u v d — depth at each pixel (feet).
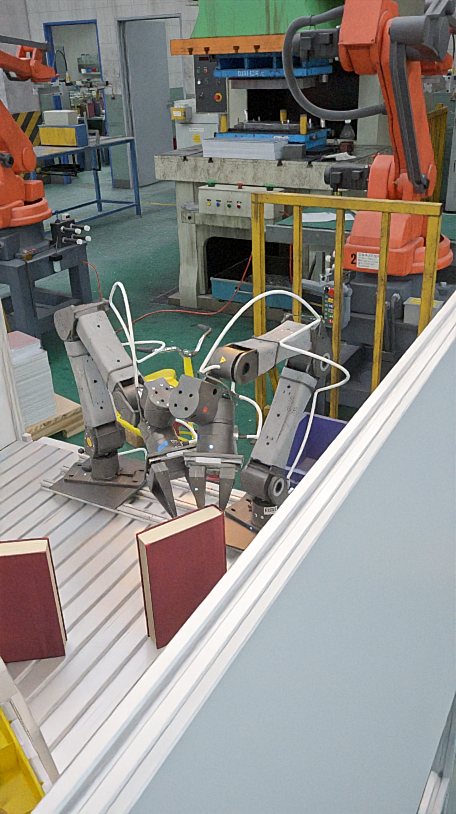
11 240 13.557
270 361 4.126
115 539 4.856
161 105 32.486
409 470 1.552
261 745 1.006
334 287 9.354
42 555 3.611
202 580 3.933
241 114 17.223
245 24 13.877
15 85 31.153
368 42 8.288
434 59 8.303
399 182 9.559
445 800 5.270
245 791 0.982
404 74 7.871
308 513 1.107
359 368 11.992
